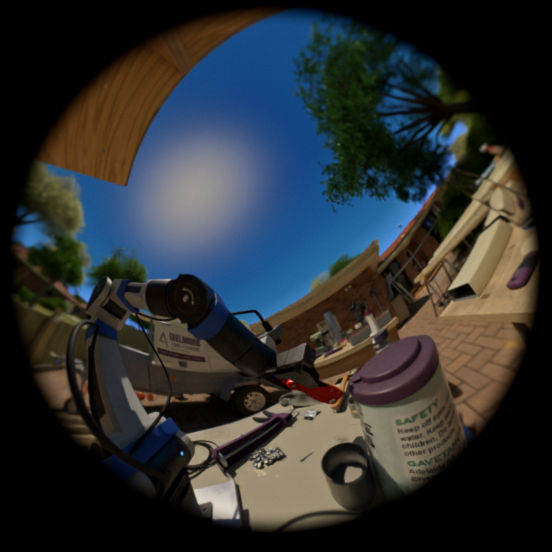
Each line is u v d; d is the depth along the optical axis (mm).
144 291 91
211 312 112
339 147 1513
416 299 1793
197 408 501
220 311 124
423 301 1129
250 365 106
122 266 2932
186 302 107
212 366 1002
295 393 303
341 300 3104
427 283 580
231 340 113
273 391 1643
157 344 619
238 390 847
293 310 3500
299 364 103
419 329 591
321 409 154
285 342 3698
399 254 3285
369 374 55
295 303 3433
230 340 112
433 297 713
